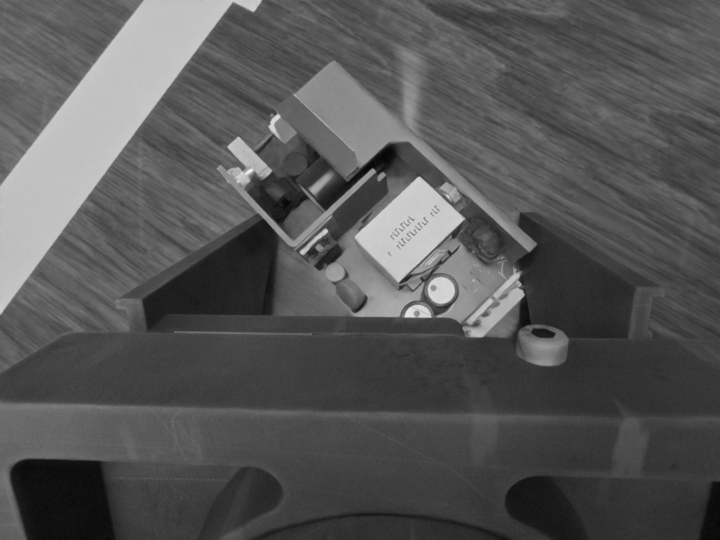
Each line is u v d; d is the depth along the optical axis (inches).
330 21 6.84
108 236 6.51
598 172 6.03
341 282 5.34
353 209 5.52
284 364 2.17
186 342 2.41
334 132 5.18
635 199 5.92
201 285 3.73
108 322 6.27
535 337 2.15
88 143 6.83
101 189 6.67
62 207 6.66
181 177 6.58
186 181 6.56
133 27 7.15
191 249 6.36
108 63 7.06
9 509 2.05
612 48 6.34
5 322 6.41
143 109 6.85
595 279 3.50
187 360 2.22
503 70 6.43
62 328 6.32
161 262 6.36
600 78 6.27
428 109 6.42
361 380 2.02
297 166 5.92
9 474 1.99
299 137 6.34
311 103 5.34
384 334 2.79
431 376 2.04
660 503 2.43
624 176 5.99
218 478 2.58
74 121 6.92
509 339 2.38
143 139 6.76
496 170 6.16
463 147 6.27
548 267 4.59
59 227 6.61
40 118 7.00
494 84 6.40
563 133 6.17
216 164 6.57
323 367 2.14
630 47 6.32
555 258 4.39
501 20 6.58
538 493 2.17
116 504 2.69
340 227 5.69
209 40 6.98
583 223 5.92
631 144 6.06
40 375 2.10
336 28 6.81
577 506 2.47
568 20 6.49
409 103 6.47
